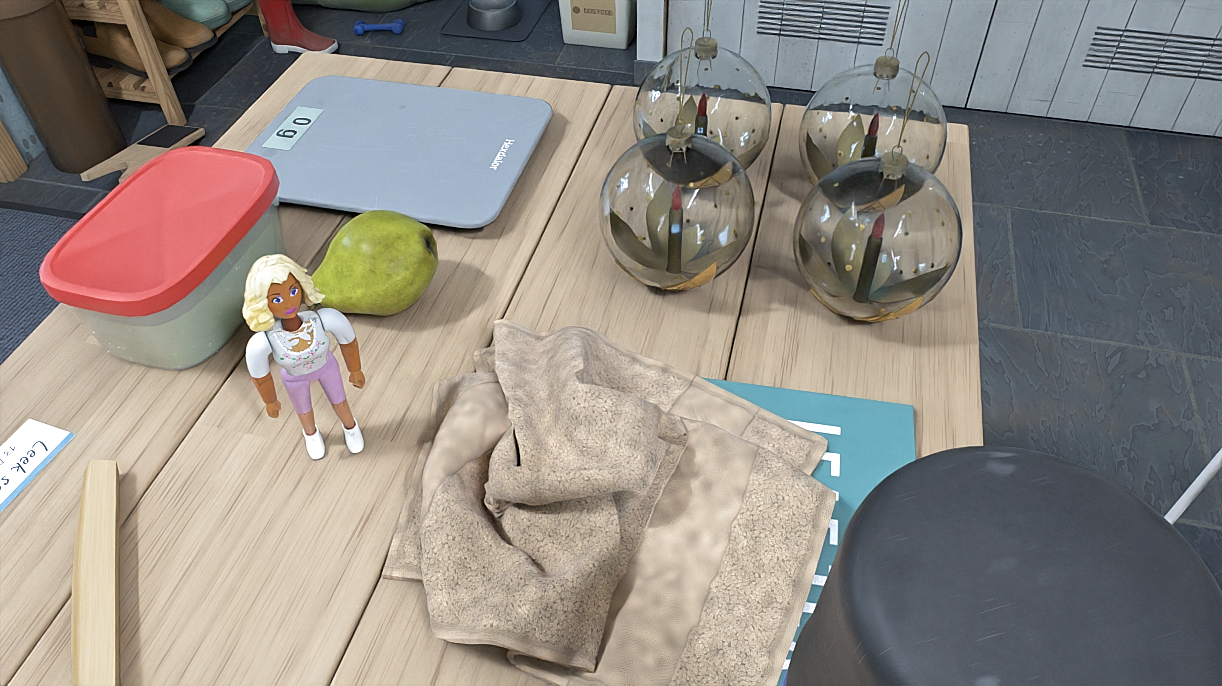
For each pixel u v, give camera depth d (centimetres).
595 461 45.1
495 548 43.5
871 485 48.4
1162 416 163.2
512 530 45.2
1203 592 15.6
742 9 230.5
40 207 214.8
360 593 45.1
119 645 43.3
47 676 42.4
